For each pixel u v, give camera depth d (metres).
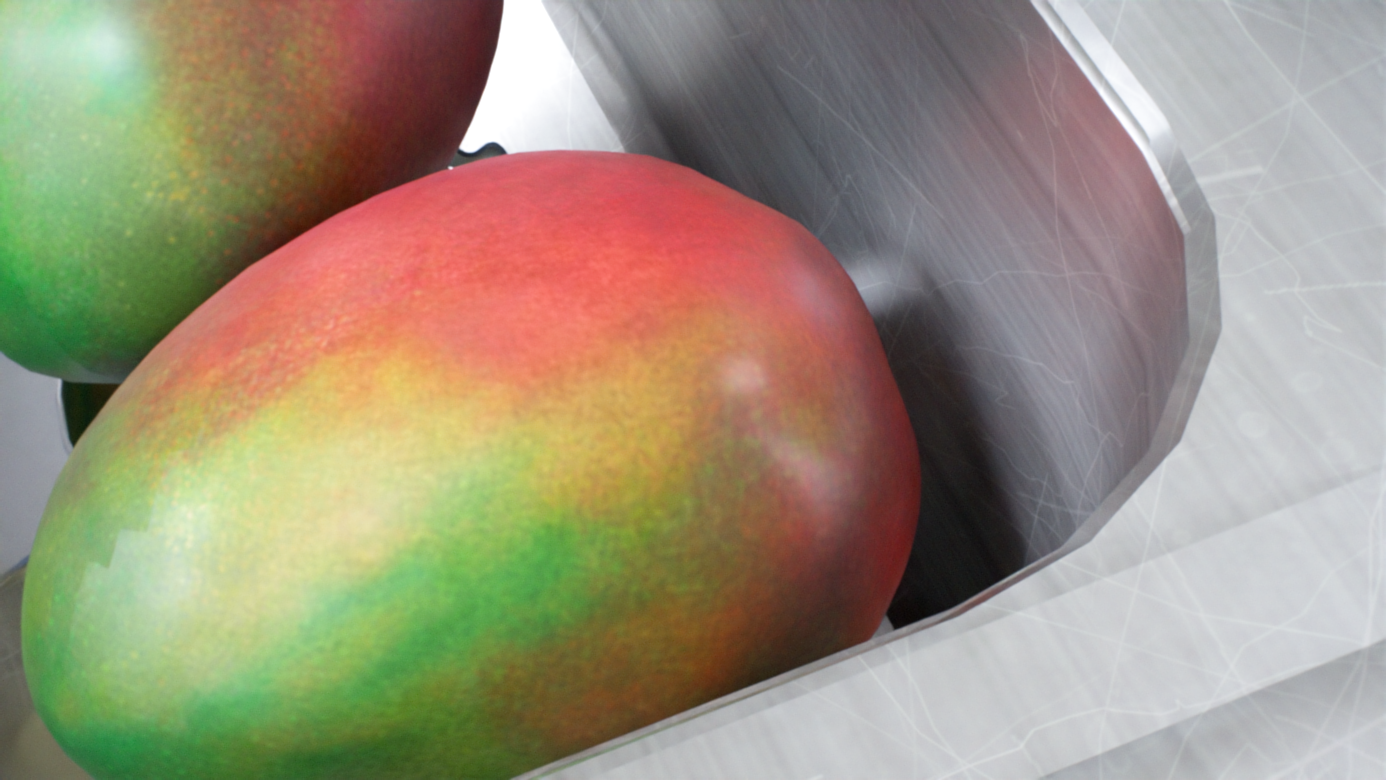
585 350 0.322
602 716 0.322
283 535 0.317
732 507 0.319
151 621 0.321
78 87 0.371
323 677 0.315
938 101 0.344
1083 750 0.243
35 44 0.375
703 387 0.321
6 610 0.412
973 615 0.253
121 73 0.370
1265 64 0.297
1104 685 0.247
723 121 0.430
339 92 0.377
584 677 0.319
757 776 0.243
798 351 0.329
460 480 0.316
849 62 0.370
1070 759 0.242
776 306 0.333
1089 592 0.254
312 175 0.377
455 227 0.340
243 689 0.317
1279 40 0.299
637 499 0.316
